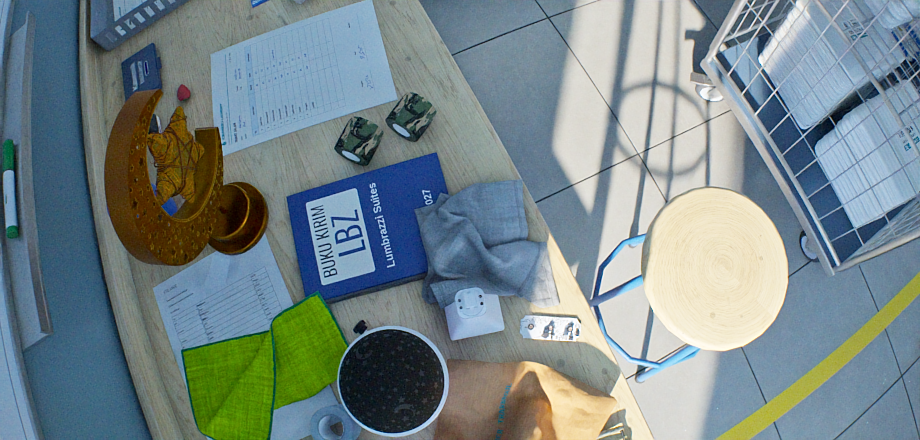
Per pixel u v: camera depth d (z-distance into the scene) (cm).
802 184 144.0
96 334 62.8
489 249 71.2
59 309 56.2
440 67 81.1
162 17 88.9
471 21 187.7
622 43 182.3
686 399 150.2
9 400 38.6
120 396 62.0
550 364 69.0
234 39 85.5
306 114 80.2
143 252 52.2
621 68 179.6
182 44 86.4
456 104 79.2
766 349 151.9
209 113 81.9
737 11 128.8
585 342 69.4
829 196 142.4
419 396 56.8
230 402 68.2
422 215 73.3
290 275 74.0
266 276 74.1
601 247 163.9
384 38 83.1
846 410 143.5
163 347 72.2
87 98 78.5
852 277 155.2
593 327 69.9
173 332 72.7
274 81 82.3
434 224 70.9
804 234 153.2
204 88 83.3
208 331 72.5
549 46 183.2
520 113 176.9
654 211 165.8
